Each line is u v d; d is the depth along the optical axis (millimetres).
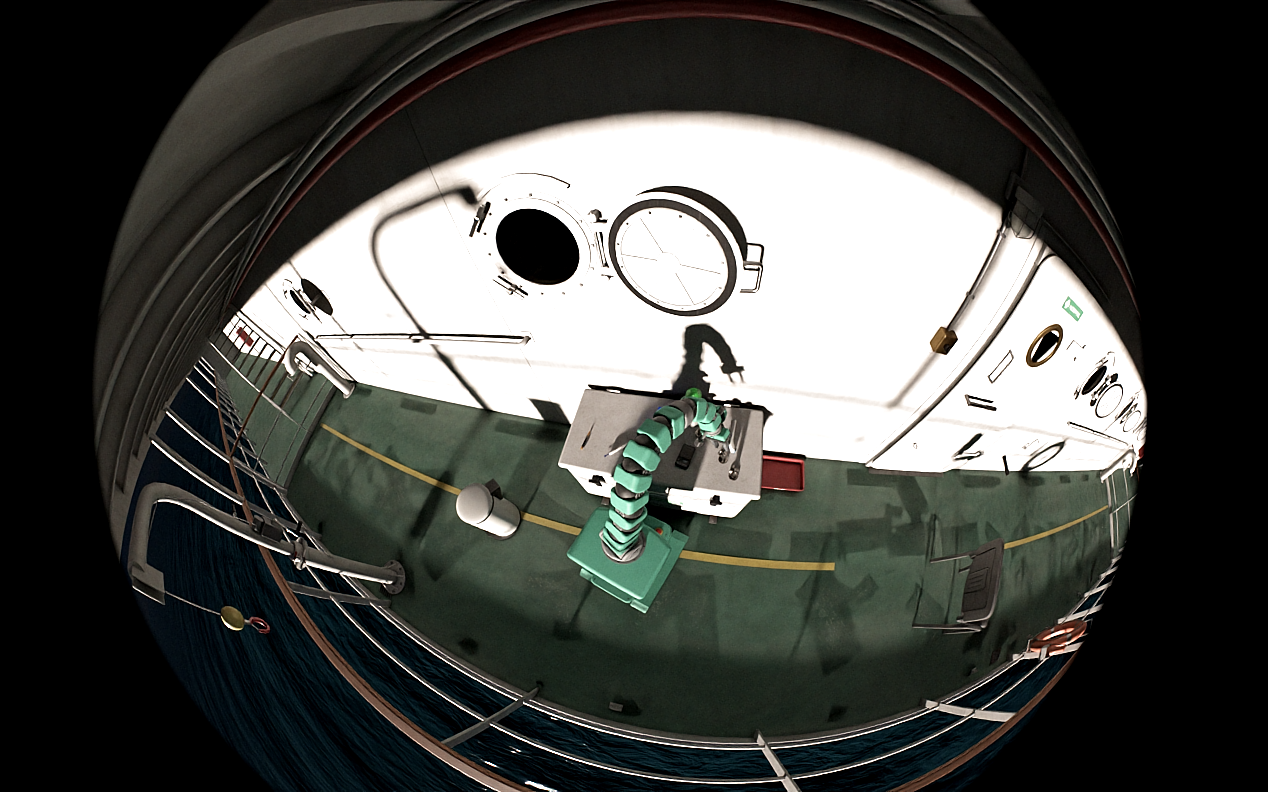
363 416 2826
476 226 977
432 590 1712
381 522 2059
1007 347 576
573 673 1349
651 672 1311
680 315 1036
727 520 1792
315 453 2643
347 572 1309
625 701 1209
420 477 2277
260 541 728
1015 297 439
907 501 1529
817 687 1012
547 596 1664
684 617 1491
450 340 1650
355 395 3072
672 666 1317
